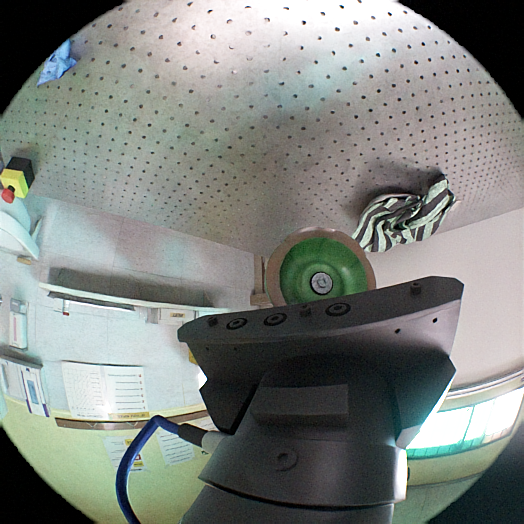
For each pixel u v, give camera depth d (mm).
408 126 165
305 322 55
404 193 327
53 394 331
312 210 428
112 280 741
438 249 495
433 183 250
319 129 212
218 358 77
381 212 374
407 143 198
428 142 178
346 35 63
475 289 359
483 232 338
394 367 52
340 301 60
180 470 621
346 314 51
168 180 302
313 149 251
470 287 377
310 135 225
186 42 75
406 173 266
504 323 226
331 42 78
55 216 515
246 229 516
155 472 511
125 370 666
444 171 224
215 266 1238
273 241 599
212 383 81
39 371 292
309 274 124
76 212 614
